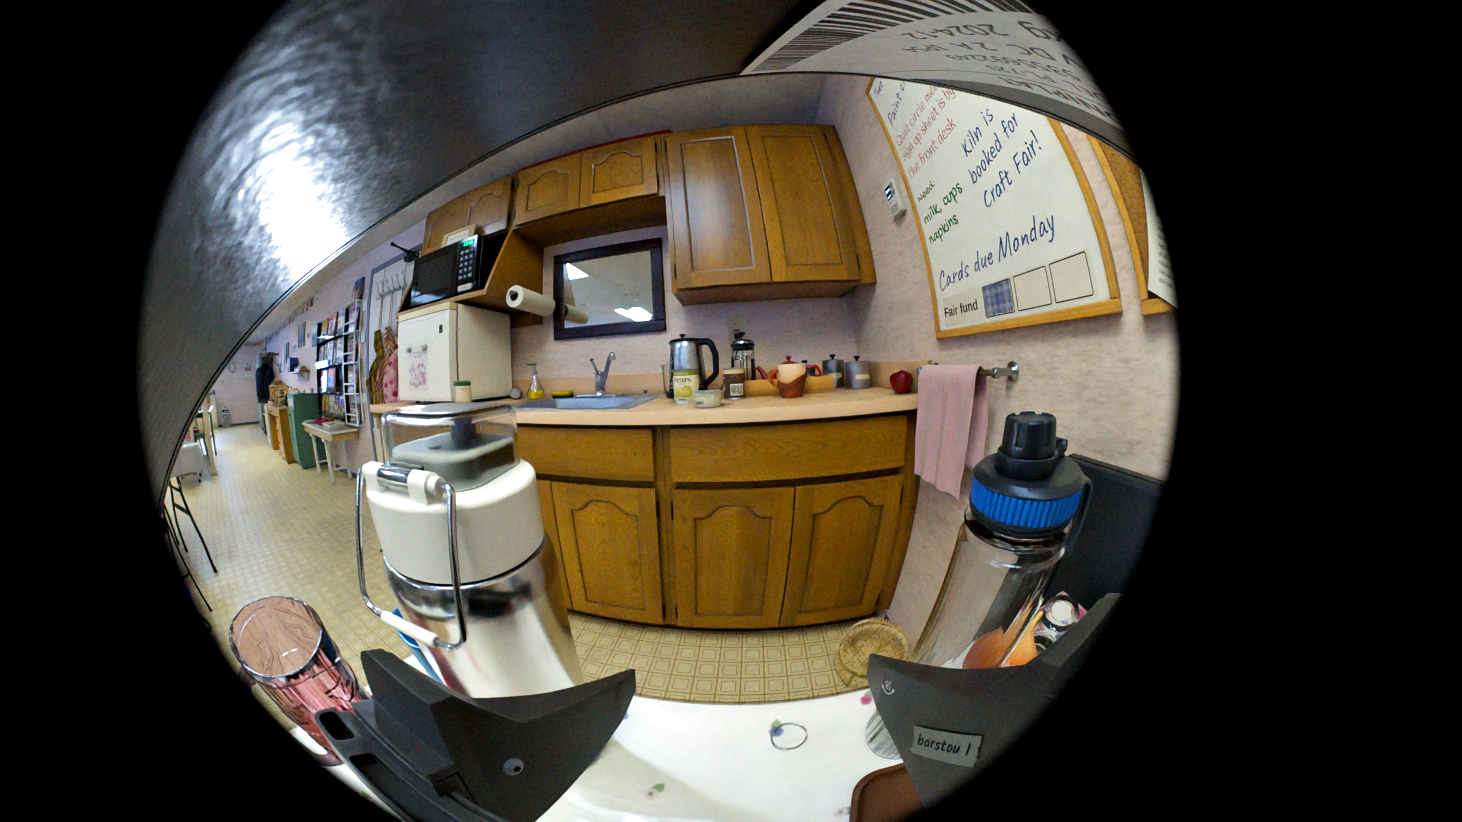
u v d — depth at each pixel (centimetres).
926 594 54.5
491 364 147.6
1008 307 36.1
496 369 151.2
